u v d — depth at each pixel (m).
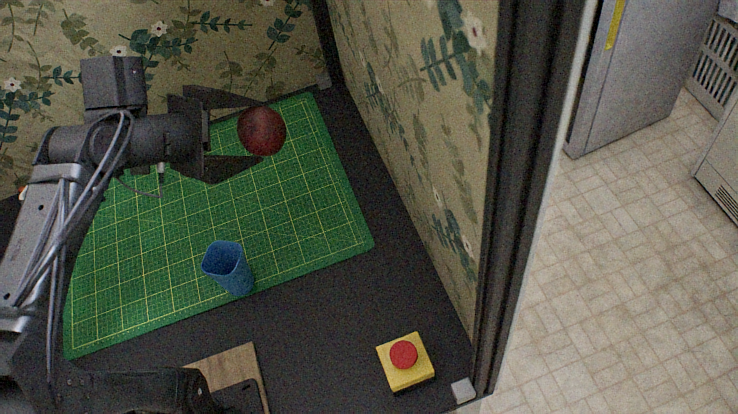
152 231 1.026
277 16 1.043
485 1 0.335
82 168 0.492
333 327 0.865
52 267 0.447
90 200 0.411
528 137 0.299
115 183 1.115
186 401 0.681
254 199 1.037
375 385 0.802
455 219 0.633
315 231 0.975
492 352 0.633
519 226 0.393
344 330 0.860
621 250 1.660
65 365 0.447
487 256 0.446
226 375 0.831
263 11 1.024
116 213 1.066
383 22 0.627
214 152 1.126
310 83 1.205
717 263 1.586
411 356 0.741
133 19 0.941
